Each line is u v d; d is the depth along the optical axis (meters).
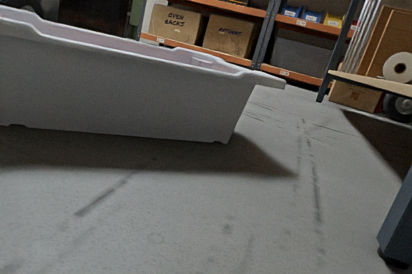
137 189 0.390
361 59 1.651
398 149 1.094
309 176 0.594
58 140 0.471
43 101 0.478
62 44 0.434
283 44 2.826
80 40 0.747
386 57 1.374
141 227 0.319
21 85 0.455
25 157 0.397
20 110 0.472
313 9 3.158
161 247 0.297
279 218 0.408
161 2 3.604
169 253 0.292
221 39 3.007
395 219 0.362
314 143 0.866
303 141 0.856
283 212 0.427
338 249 0.372
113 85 0.507
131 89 0.522
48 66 0.456
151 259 0.279
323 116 1.420
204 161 0.535
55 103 0.486
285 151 0.718
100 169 0.416
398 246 0.356
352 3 1.795
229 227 0.359
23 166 0.375
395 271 0.357
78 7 1.583
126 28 2.062
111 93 0.513
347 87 2.146
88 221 0.307
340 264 0.343
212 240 0.328
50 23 0.712
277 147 0.733
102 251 0.273
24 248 0.255
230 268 0.293
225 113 0.622
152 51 0.830
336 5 3.091
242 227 0.366
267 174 0.550
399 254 0.358
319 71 2.810
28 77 0.453
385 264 0.366
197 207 0.384
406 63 0.811
